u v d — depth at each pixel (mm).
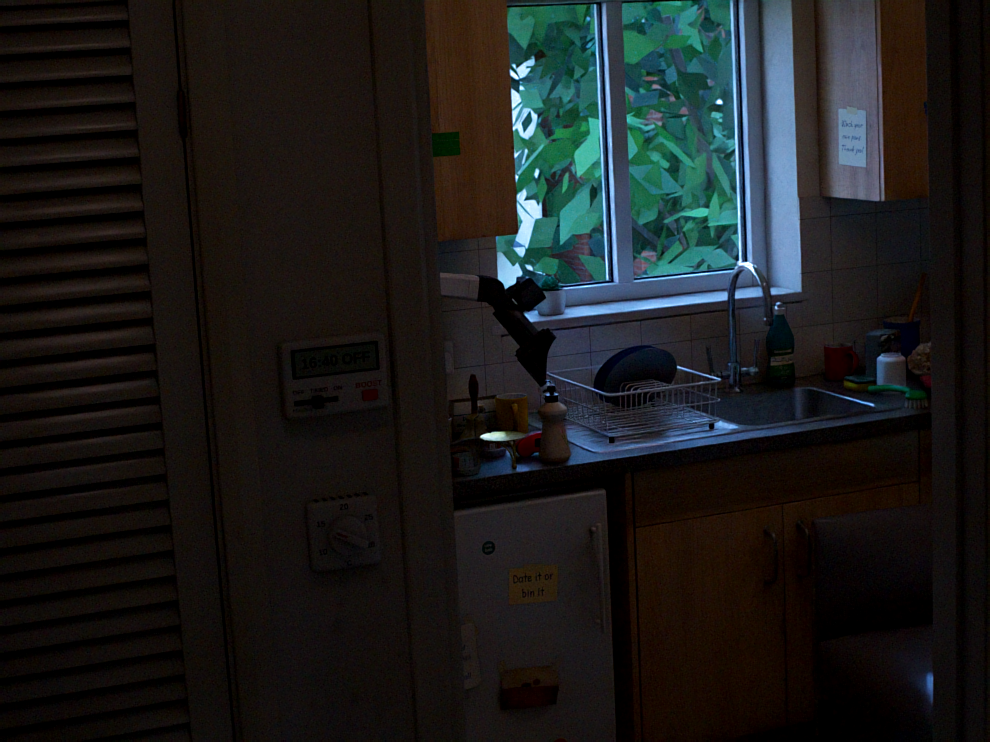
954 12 2333
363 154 2005
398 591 2096
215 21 1904
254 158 1959
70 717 1973
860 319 4908
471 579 3907
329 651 2074
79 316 1917
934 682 2559
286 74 1959
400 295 2026
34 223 1899
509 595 3945
